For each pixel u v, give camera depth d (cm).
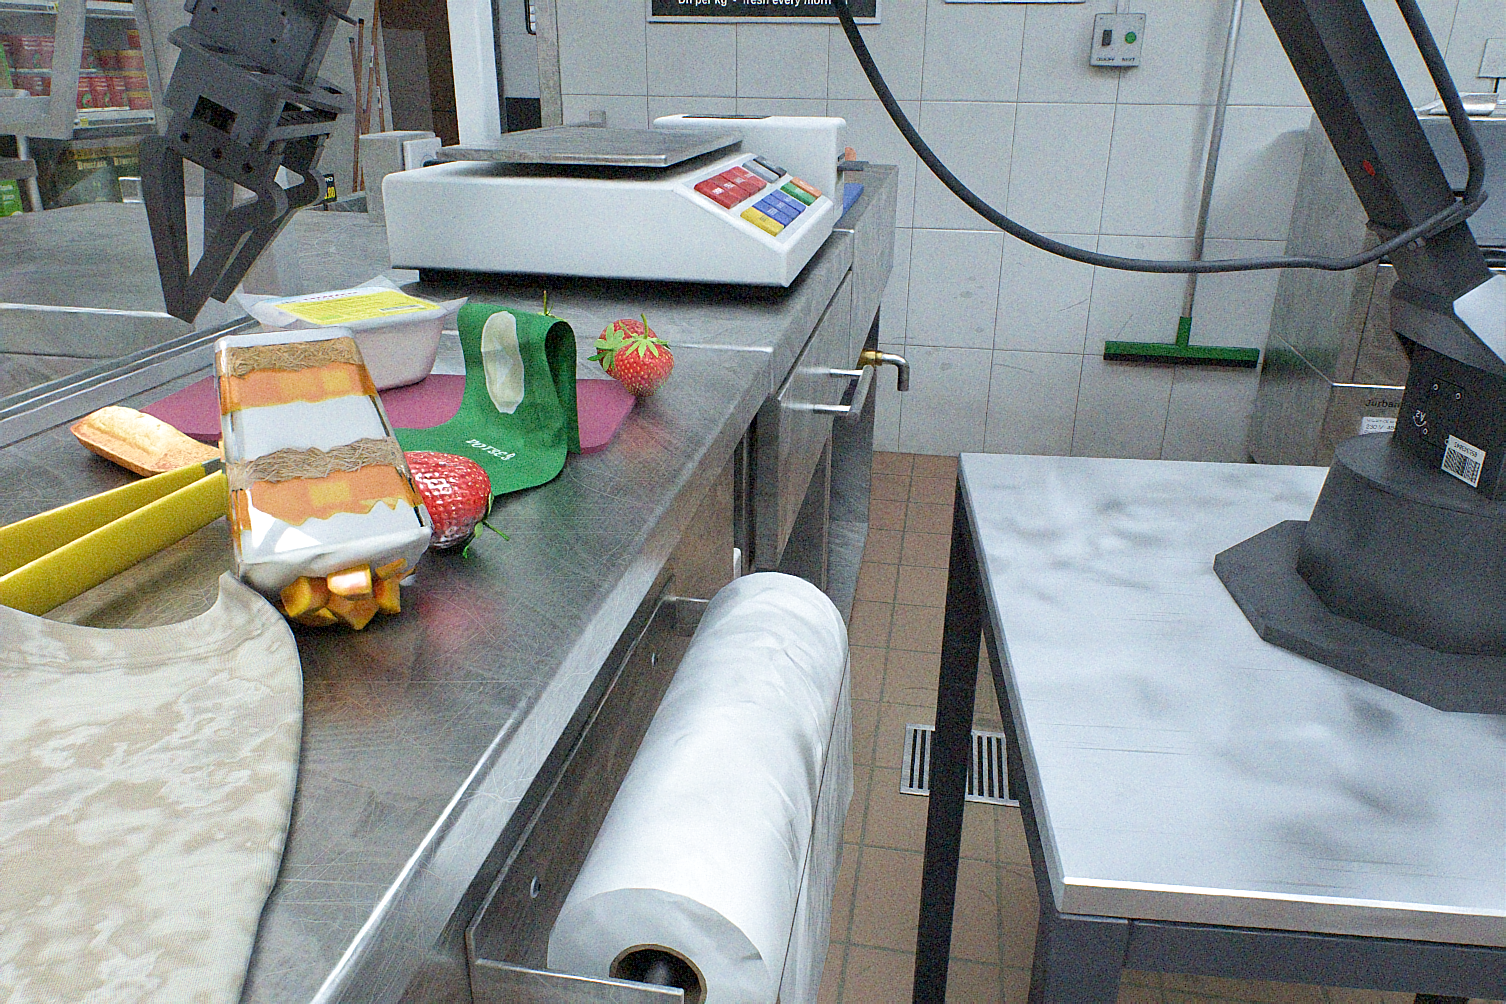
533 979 35.3
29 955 23.5
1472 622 52.2
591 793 46.8
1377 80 46.9
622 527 46.4
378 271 100.8
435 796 29.4
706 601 59.4
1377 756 46.5
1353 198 236.9
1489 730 48.4
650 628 54.6
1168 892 39.0
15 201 319.1
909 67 287.2
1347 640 54.0
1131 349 299.2
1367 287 232.2
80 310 84.7
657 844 36.8
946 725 88.3
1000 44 281.4
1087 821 42.2
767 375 74.1
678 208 88.5
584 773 45.6
